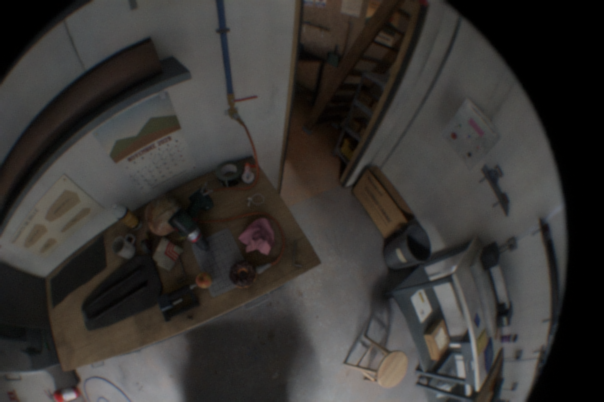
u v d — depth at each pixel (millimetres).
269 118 745
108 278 700
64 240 648
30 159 161
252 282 679
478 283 621
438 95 580
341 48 1313
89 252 755
